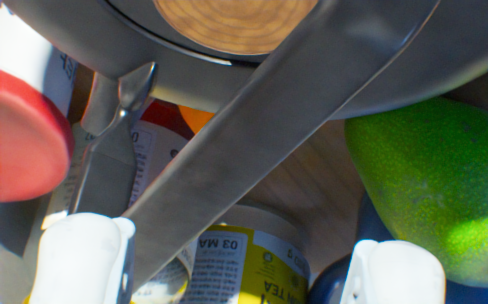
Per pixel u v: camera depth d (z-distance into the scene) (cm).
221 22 23.3
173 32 26.9
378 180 39.2
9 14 36.6
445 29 25.3
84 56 28.3
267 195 50.3
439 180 37.2
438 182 37.2
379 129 39.4
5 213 46.4
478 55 26.0
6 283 45.6
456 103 39.4
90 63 28.7
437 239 37.5
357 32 15.1
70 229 14.4
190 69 28.0
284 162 47.7
